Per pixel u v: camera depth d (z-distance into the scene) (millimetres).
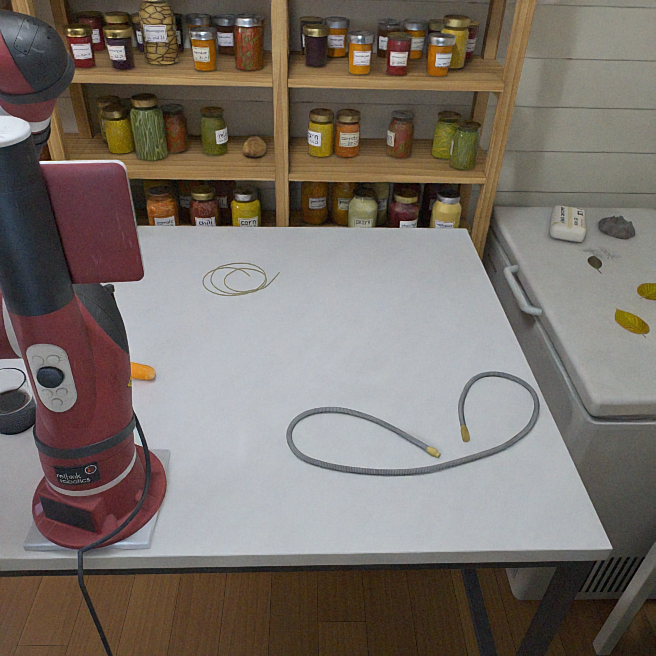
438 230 1800
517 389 1257
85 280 777
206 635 1728
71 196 705
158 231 1746
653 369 1384
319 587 1853
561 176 2080
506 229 1907
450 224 1873
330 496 1031
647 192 2126
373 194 1845
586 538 980
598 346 1446
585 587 1765
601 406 1310
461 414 1178
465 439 1130
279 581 1865
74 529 936
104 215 725
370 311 1462
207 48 1557
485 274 1611
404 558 962
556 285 1655
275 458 1093
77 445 850
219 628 1745
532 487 1058
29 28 892
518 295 1644
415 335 1392
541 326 1621
